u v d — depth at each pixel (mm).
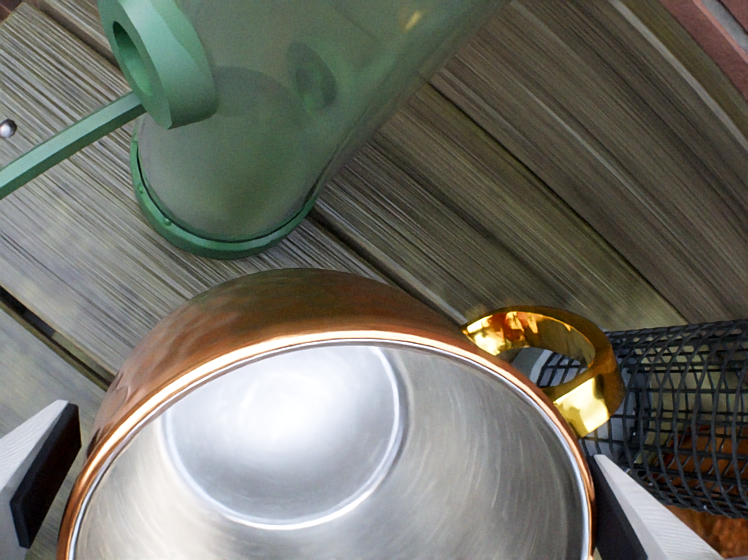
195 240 217
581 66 215
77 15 235
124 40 111
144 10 94
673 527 95
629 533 97
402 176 272
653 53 189
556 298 290
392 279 279
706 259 261
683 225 253
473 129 286
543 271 289
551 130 256
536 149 273
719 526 235
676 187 236
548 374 266
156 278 235
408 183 273
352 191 264
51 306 221
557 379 267
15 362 214
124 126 237
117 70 238
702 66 190
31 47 227
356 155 266
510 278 283
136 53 114
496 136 283
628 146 235
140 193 213
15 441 92
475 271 278
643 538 95
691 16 248
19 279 218
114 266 230
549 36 212
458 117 285
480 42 236
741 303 269
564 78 225
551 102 241
